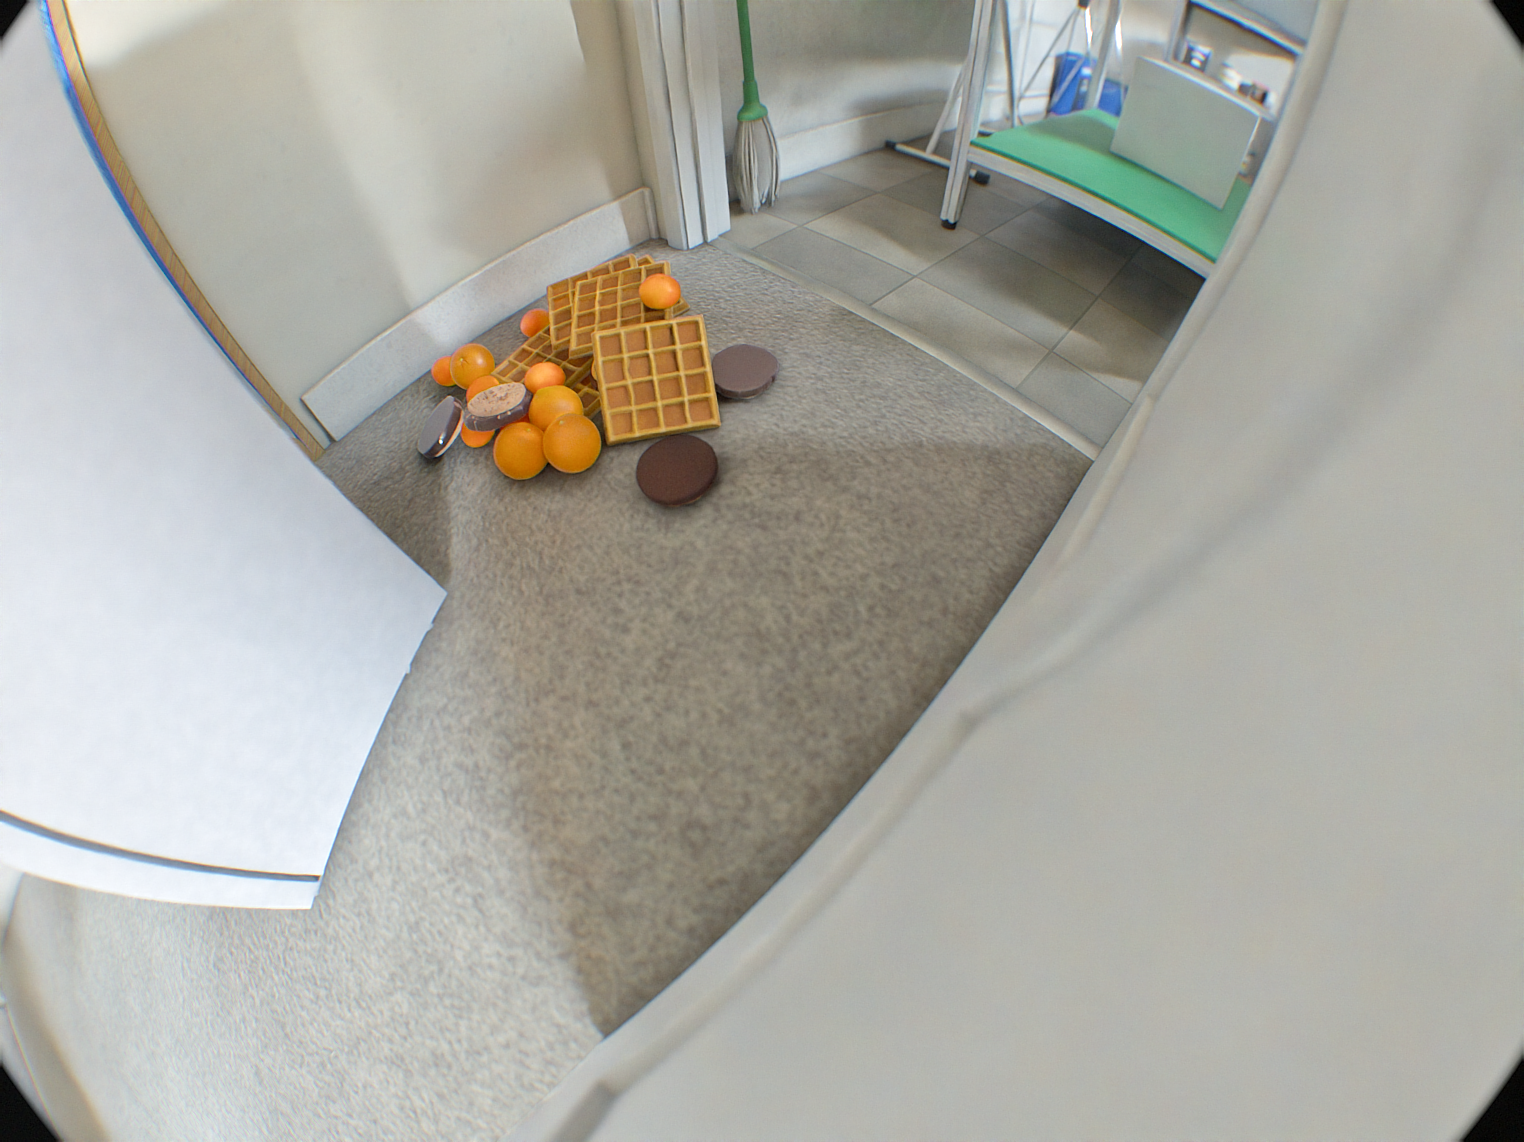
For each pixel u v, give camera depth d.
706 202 0.934
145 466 0.208
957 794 0.208
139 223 0.287
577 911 0.438
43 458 0.120
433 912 0.426
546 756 0.519
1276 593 0.069
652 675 0.564
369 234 0.616
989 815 0.149
